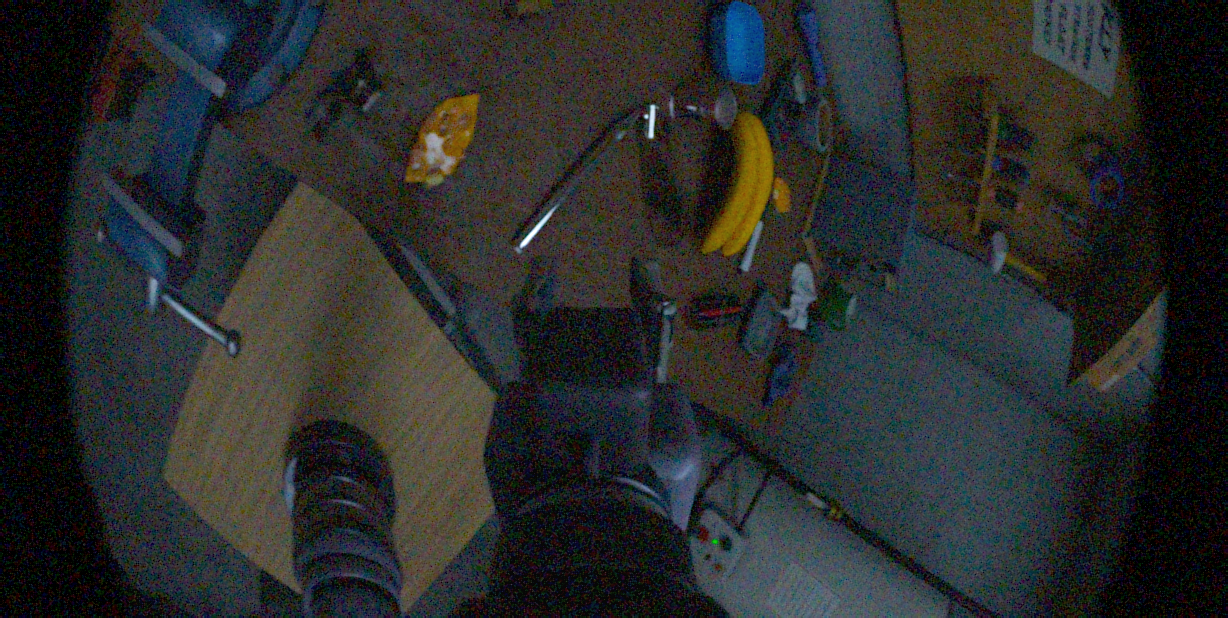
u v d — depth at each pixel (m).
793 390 1.033
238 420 0.318
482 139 0.333
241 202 0.674
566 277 0.435
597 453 0.067
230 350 0.170
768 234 0.694
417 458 0.537
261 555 0.348
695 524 1.325
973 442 1.062
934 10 0.363
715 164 0.545
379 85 0.240
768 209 0.673
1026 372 0.797
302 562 0.264
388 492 0.467
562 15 0.343
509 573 0.057
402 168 0.292
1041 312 0.558
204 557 0.586
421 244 0.322
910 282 1.182
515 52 0.327
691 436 0.087
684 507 0.088
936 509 1.106
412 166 0.291
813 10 0.554
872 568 0.920
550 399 0.067
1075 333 0.335
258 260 0.317
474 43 0.300
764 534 1.188
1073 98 0.164
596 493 0.070
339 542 0.299
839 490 1.509
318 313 0.392
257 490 0.345
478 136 0.330
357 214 0.275
